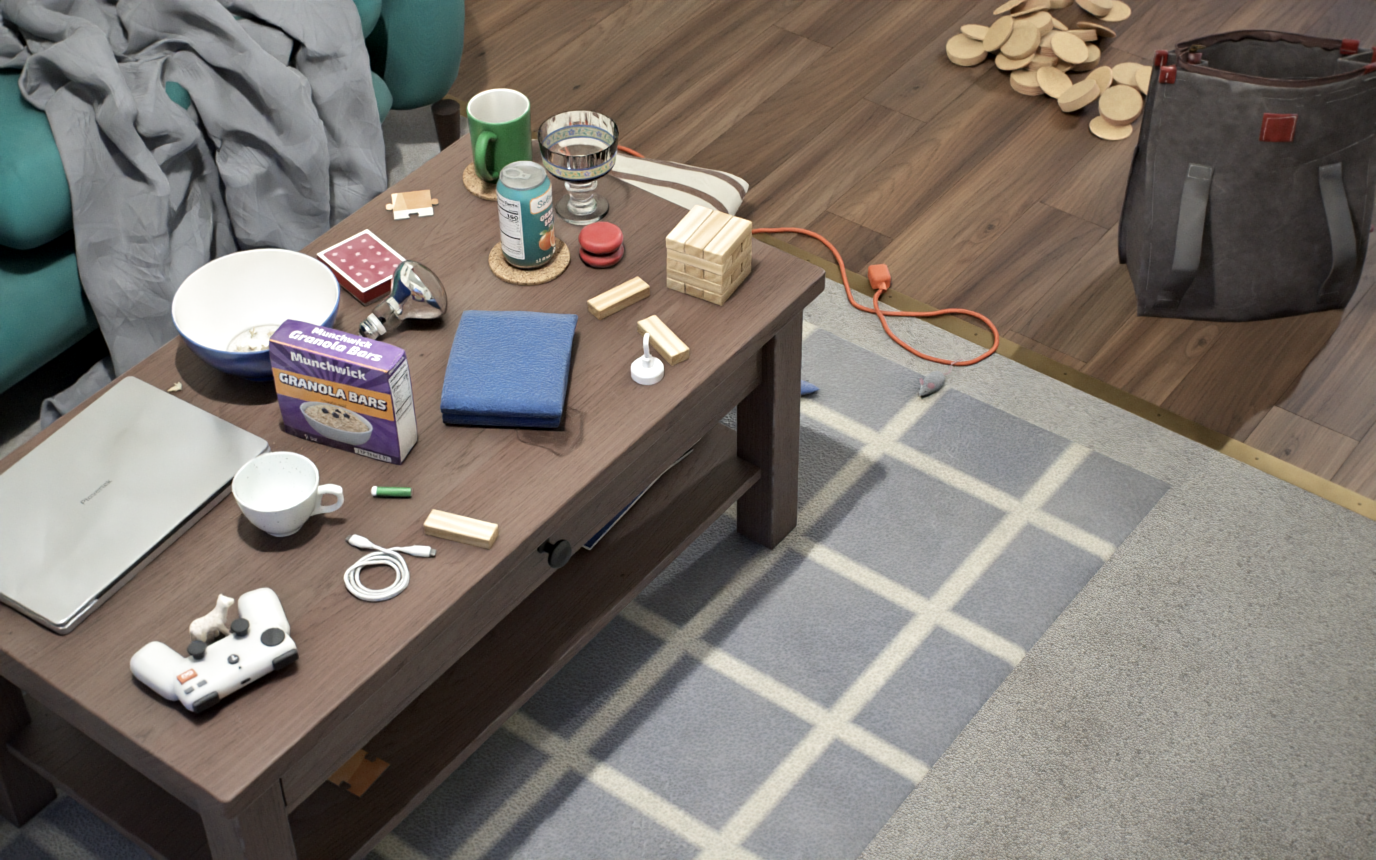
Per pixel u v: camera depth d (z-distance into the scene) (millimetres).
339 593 2182
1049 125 3551
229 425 2349
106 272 2887
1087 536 2827
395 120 3597
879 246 3313
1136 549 2816
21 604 2154
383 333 2477
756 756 2562
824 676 2654
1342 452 2947
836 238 3331
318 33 3031
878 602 2746
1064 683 2646
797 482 2794
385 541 2236
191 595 2183
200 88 2933
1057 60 3650
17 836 2493
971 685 2639
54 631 2149
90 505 2259
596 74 3691
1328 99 2929
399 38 3297
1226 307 3138
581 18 3828
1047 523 2847
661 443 2480
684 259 2502
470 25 3817
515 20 3827
